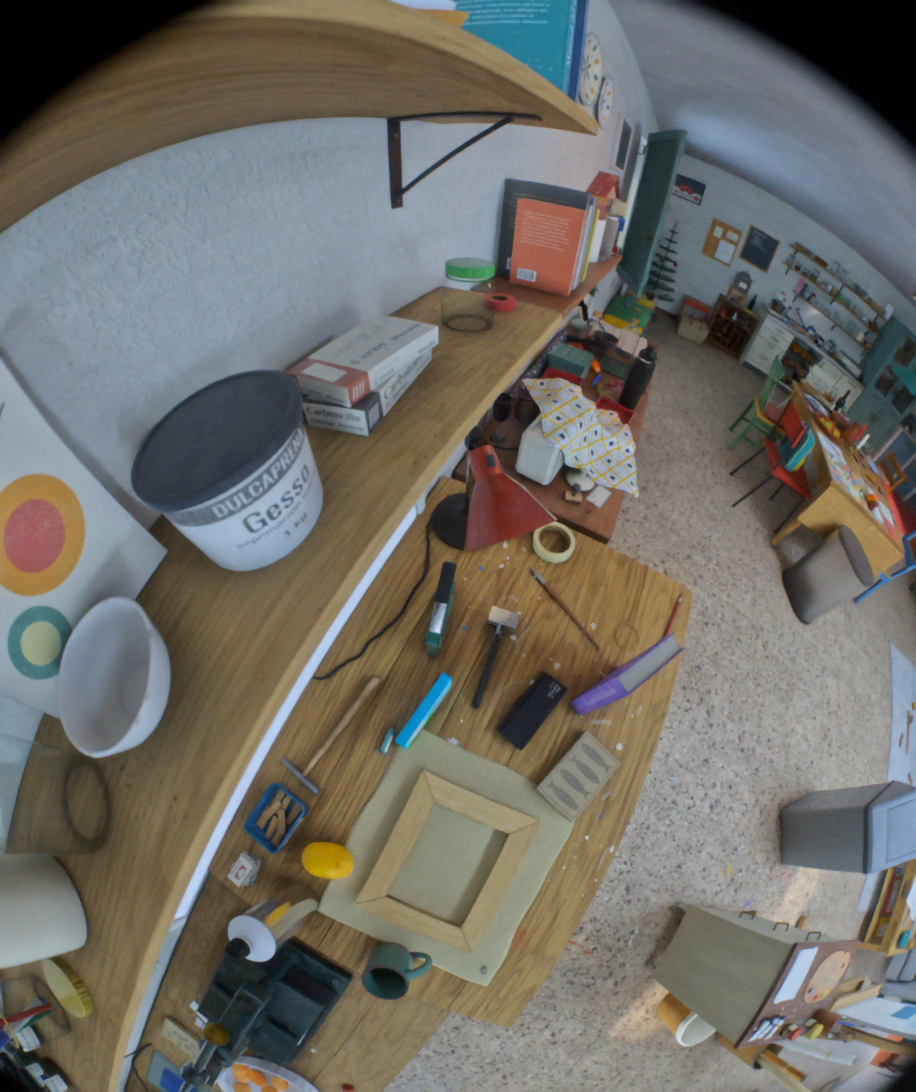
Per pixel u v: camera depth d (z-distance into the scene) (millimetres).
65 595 172
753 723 1528
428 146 236
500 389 362
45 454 125
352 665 730
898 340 1302
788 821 1221
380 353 285
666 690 718
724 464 2319
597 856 581
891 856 534
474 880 565
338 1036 409
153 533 265
